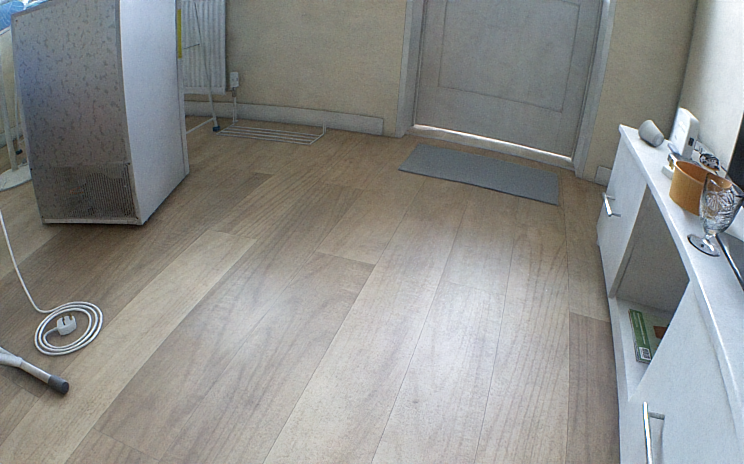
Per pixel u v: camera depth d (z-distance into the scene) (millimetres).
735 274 703
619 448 977
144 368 1077
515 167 2181
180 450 915
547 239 1673
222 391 1047
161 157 1619
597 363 1190
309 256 1478
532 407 1067
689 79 1633
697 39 1502
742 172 824
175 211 1668
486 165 2159
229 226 1596
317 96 2356
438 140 2392
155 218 1625
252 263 1433
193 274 1375
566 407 1070
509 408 1062
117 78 1227
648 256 1189
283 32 2181
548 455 963
